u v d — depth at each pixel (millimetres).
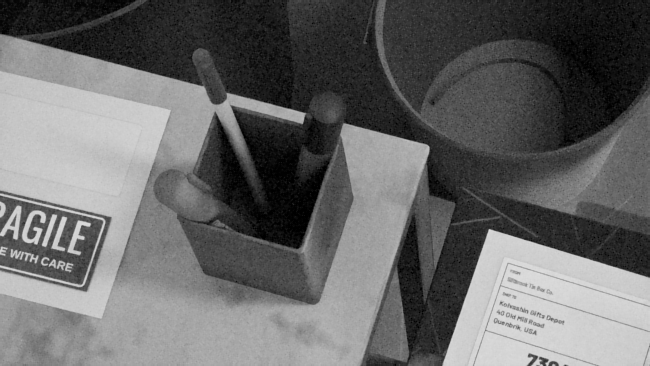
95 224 1080
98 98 1110
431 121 1891
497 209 1063
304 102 1917
